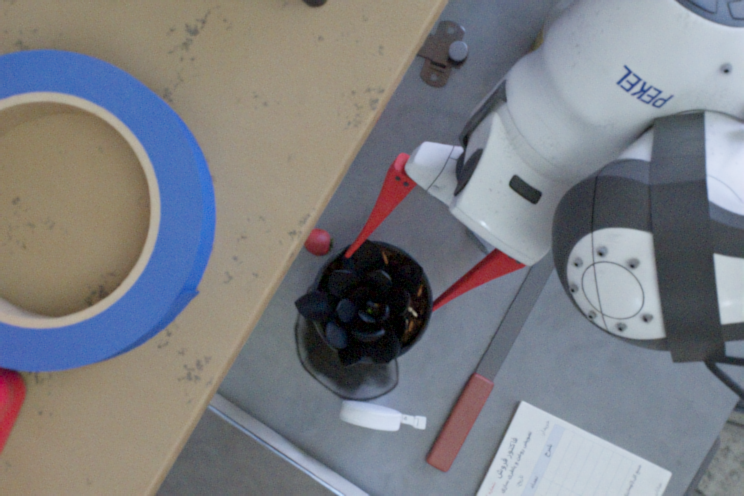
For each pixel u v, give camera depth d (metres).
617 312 0.490
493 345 0.870
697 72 0.515
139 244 0.367
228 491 0.773
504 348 0.870
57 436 0.365
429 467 0.870
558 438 0.862
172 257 0.342
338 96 0.368
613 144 0.571
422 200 0.878
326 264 0.803
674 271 0.463
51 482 0.364
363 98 0.368
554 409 0.870
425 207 0.878
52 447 0.365
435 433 0.871
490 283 0.875
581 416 0.870
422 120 0.880
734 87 0.517
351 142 0.368
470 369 0.872
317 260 0.877
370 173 0.879
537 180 0.593
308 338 0.874
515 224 0.582
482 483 0.862
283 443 0.835
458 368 0.872
